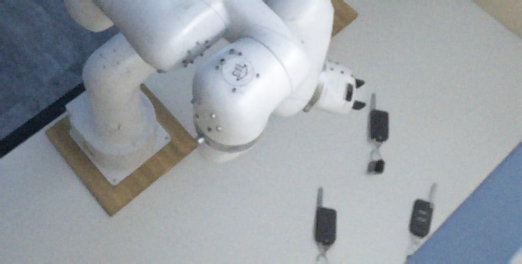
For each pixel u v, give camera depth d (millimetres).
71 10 837
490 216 383
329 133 1252
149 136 1151
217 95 651
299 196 1189
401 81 1311
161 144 1217
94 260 1128
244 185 1199
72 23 2336
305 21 851
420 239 1130
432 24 1380
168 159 1208
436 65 1330
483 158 1230
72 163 1202
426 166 1221
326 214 1155
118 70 989
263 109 663
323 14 857
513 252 372
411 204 1184
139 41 705
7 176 1202
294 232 1156
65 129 1236
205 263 1128
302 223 1165
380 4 1404
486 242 375
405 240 1152
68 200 1181
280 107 883
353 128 1258
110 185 1182
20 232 1151
